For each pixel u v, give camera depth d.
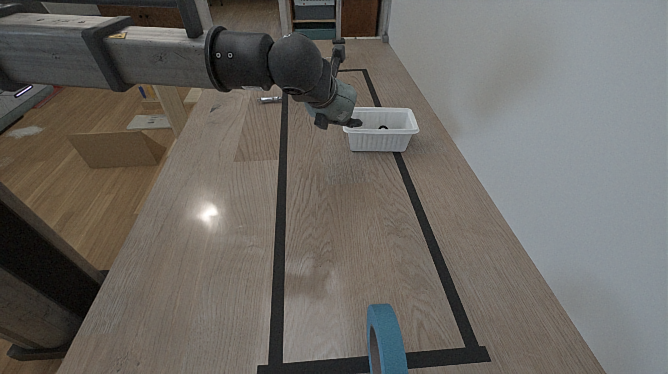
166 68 0.382
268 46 0.369
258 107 0.935
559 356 0.421
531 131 0.519
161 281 0.501
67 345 1.026
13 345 1.025
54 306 0.965
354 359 0.416
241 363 0.412
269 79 0.379
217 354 0.420
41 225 0.935
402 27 1.178
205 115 0.897
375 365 0.388
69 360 0.413
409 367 0.410
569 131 0.442
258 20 4.501
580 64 0.418
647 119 0.338
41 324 0.934
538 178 0.509
